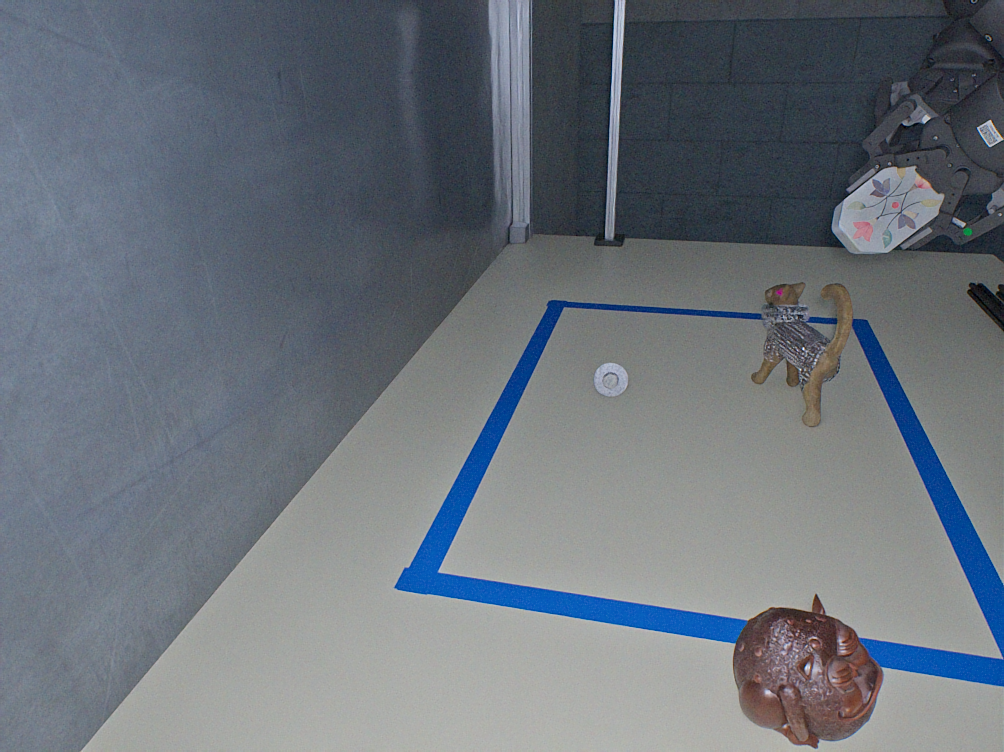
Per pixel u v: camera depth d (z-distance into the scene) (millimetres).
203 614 597
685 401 906
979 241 2917
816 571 625
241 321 624
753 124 2941
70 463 456
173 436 550
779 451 798
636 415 877
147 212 502
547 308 1208
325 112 734
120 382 492
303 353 734
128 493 508
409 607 598
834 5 2696
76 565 468
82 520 469
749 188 3051
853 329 1098
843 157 2910
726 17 2801
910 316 1139
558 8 2473
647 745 480
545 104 2409
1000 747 471
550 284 1317
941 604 587
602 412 886
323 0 710
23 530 426
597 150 3141
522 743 483
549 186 2607
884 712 497
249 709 512
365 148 832
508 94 1452
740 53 2843
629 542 666
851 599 594
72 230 441
